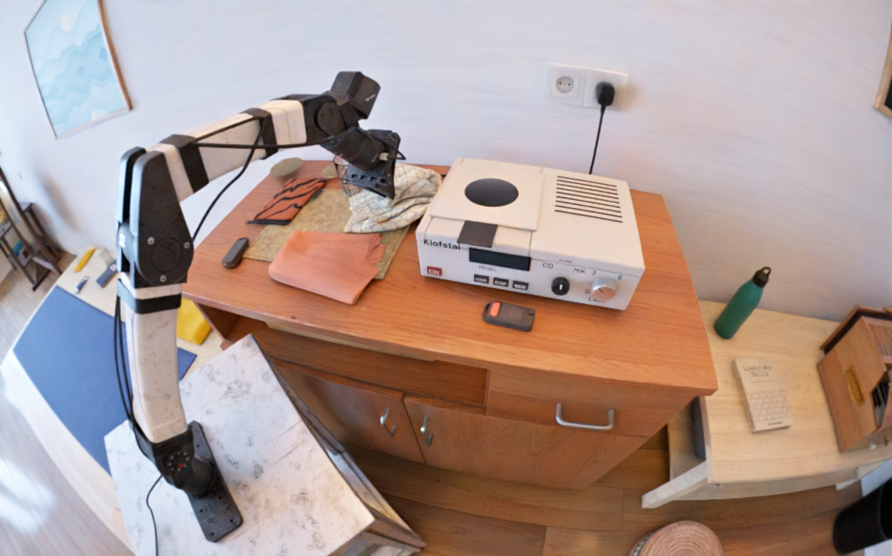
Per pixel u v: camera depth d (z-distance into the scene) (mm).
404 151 865
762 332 835
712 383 424
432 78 714
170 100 854
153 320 285
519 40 616
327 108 398
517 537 922
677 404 488
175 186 266
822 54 393
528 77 669
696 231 816
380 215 661
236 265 626
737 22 446
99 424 903
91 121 935
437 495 1028
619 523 917
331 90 451
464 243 486
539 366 466
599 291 476
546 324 514
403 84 737
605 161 760
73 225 1692
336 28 659
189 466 342
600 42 577
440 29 631
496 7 577
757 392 687
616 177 780
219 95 825
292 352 748
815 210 642
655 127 668
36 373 1004
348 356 741
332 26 656
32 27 543
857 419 493
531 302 544
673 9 482
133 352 279
